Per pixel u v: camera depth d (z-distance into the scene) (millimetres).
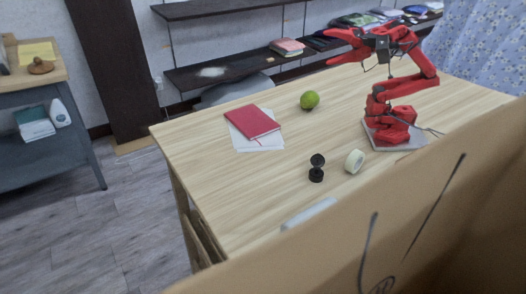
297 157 787
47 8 1775
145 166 2042
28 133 1848
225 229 615
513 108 207
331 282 185
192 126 903
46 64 1439
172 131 884
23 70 1450
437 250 307
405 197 183
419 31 3830
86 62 2009
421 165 173
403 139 814
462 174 228
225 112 938
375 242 193
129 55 2024
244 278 124
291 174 737
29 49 1637
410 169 166
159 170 2009
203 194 690
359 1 3045
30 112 1933
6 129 1969
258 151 808
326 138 850
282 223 625
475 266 363
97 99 2162
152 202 1794
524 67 1235
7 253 1563
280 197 680
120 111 2129
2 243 1608
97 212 1743
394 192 169
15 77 1392
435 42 1446
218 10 1949
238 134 866
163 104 2451
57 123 1959
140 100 2171
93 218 1711
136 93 2139
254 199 676
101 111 2219
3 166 1700
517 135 244
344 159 779
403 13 3046
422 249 274
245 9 2024
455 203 261
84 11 1810
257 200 674
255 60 2438
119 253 1538
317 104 956
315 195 684
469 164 224
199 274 109
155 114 2267
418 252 272
